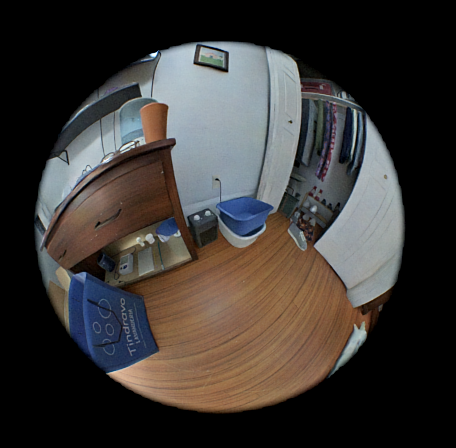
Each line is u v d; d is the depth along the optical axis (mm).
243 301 394
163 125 105
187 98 167
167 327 251
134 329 125
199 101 208
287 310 310
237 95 210
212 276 504
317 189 784
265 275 499
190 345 196
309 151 508
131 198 156
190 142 402
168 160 171
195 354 156
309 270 470
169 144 127
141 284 399
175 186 227
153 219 228
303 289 379
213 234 627
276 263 554
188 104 204
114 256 425
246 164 709
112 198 120
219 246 665
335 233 383
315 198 735
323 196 732
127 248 499
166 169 183
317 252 576
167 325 260
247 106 299
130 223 187
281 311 315
